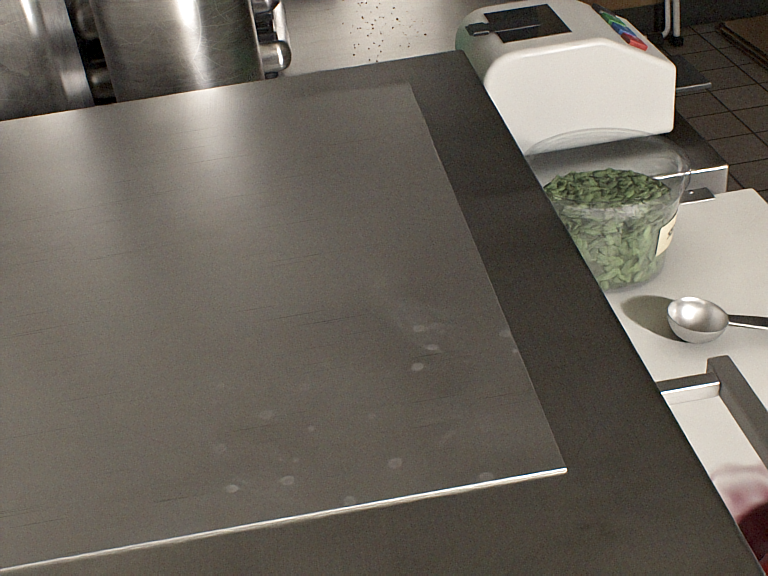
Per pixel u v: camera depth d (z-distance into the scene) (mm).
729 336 648
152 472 379
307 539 343
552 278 459
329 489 360
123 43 792
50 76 797
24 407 421
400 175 559
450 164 566
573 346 415
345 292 467
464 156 572
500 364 409
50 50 791
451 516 344
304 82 696
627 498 342
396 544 337
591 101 852
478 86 655
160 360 438
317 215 532
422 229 507
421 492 354
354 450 376
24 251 535
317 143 607
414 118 621
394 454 372
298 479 366
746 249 730
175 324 461
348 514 351
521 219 506
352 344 432
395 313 448
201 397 413
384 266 482
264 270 491
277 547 342
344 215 528
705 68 3249
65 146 647
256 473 372
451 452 369
